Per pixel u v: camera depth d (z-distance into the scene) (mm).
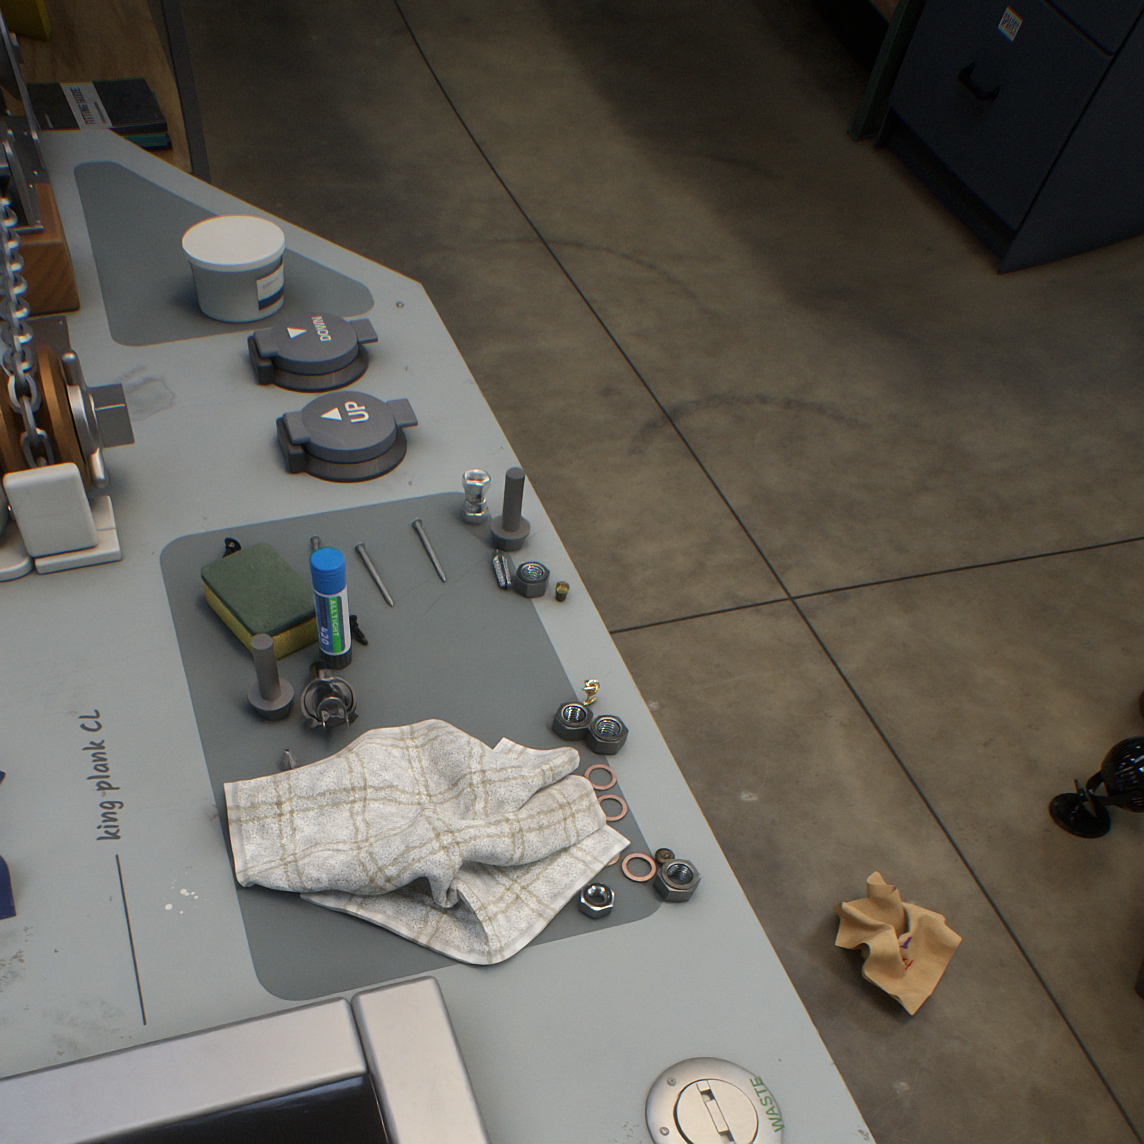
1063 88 2508
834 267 2722
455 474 931
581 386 2391
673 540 2117
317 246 1140
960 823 1762
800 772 1811
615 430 2305
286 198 2844
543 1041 647
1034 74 2569
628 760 765
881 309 2618
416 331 1051
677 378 2420
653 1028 653
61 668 799
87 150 1243
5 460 799
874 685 1922
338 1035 595
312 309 1070
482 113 3144
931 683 1929
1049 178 2556
